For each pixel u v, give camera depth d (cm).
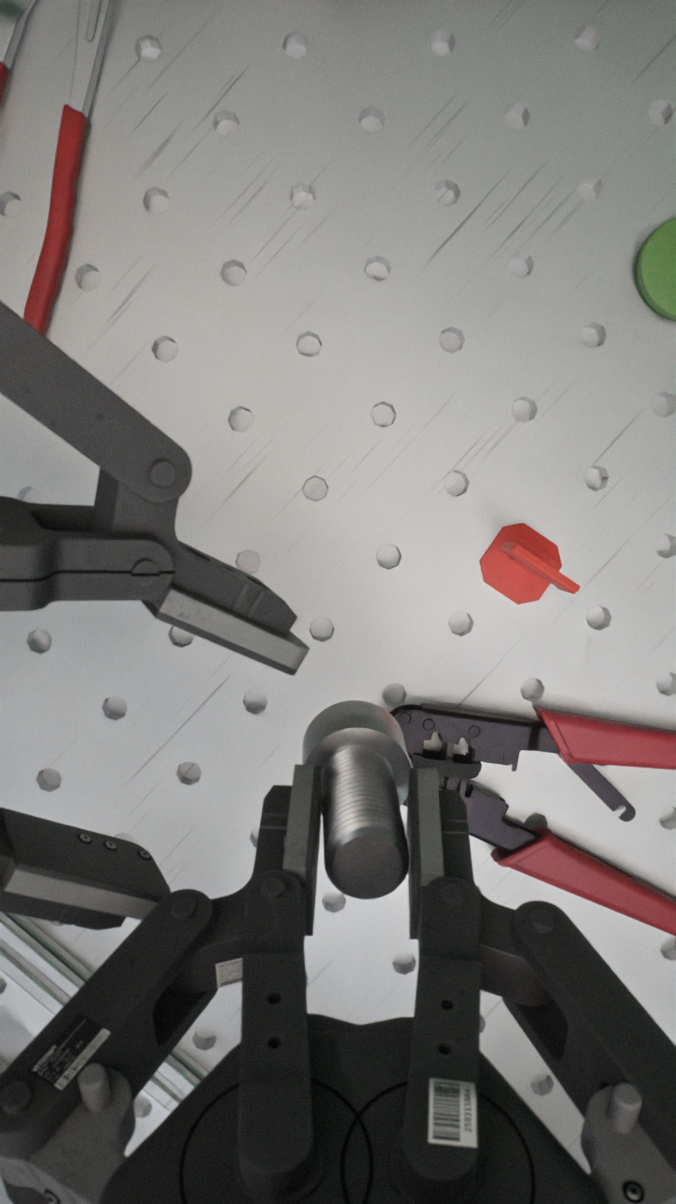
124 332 48.6
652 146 48.8
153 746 50.4
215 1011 51.7
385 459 49.6
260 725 50.5
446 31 48.1
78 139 46.6
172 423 49.1
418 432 49.6
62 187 46.7
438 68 48.1
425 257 48.8
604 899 49.9
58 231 46.9
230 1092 17.3
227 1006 51.7
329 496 49.7
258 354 49.0
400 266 48.8
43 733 50.2
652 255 47.9
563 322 49.3
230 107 47.9
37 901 20.7
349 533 49.9
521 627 50.6
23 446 48.9
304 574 50.0
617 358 49.6
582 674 50.9
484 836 49.7
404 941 51.8
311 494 50.8
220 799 50.8
